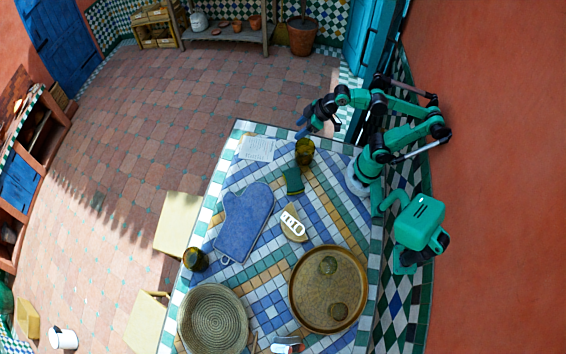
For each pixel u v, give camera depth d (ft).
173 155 5.900
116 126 6.597
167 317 1.931
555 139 0.348
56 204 5.067
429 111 1.615
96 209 5.050
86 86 8.244
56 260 4.117
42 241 4.324
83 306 3.639
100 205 5.117
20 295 2.983
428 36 1.976
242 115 6.515
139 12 7.999
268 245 2.348
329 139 3.005
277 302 2.056
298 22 7.315
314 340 1.846
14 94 3.819
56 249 4.292
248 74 7.447
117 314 3.738
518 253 0.543
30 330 2.205
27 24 3.338
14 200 3.775
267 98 6.835
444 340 0.910
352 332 1.860
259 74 7.429
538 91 0.460
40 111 5.266
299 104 6.686
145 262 4.457
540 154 0.472
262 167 2.820
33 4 3.165
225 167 2.821
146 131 6.382
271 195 2.551
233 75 7.454
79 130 6.696
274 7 7.403
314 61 7.781
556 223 0.298
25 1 2.591
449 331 0.904
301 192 2.641
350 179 2.534
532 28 0.394
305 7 6.694
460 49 1.317
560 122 0.300
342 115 6.464
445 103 1.624
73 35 6.568
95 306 3.722
